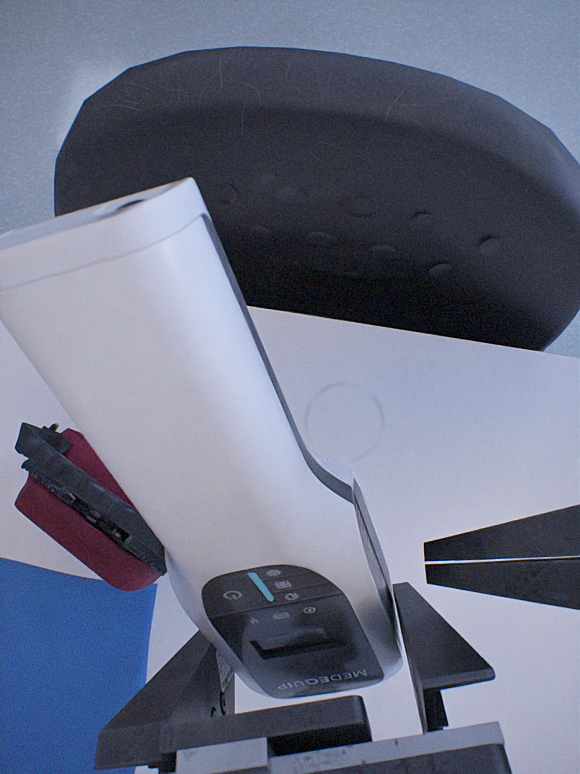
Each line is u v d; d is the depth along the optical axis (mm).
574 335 1419
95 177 416
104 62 1534
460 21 1545
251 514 169
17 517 477
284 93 369
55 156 1495
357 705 160
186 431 148
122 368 135
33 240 120
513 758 449
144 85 376
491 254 438
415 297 539
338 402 490
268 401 161
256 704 456
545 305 464
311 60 371
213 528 172
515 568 195
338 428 487
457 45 1535
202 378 138
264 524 172
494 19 1546
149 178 423
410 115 367
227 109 375
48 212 1473
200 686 205
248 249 511
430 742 155
